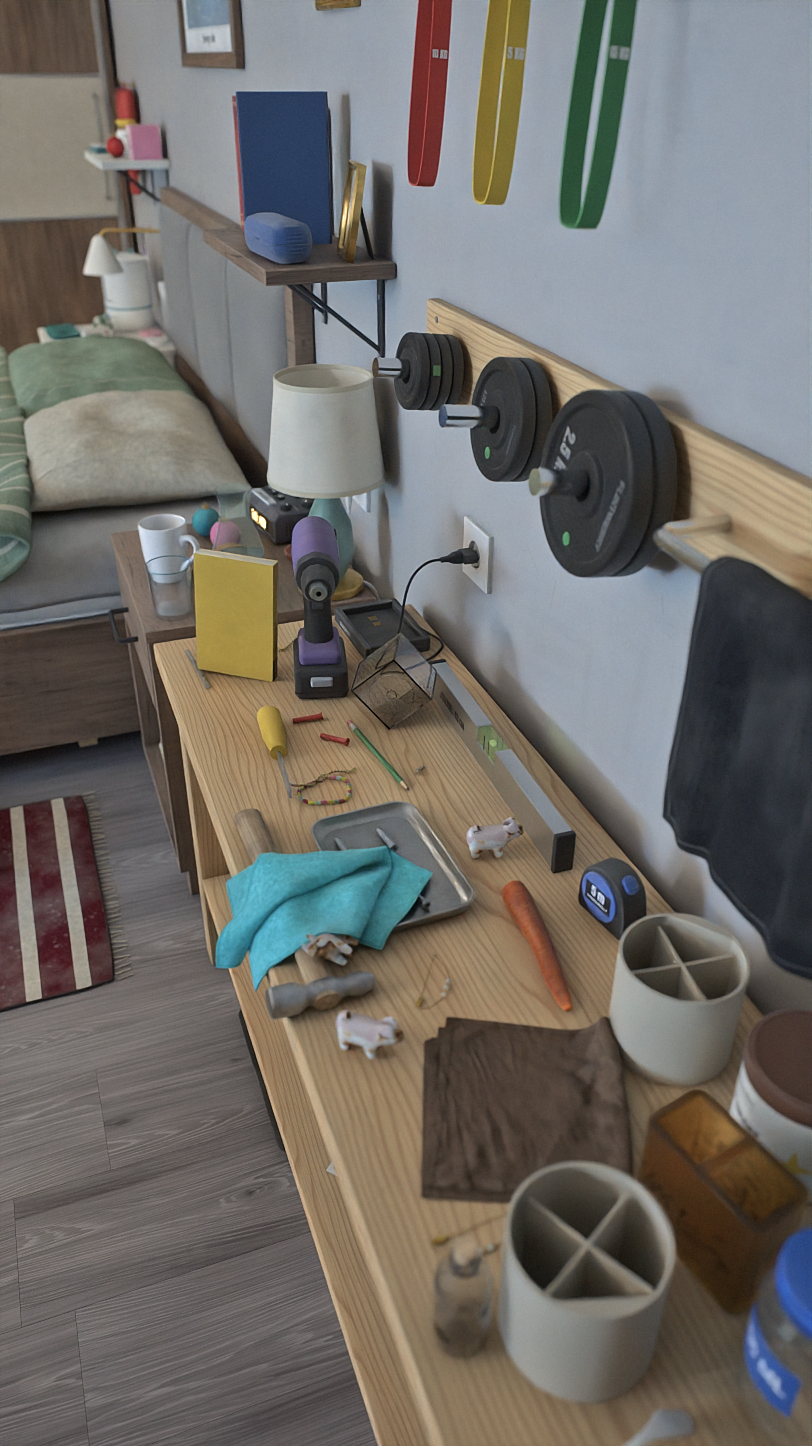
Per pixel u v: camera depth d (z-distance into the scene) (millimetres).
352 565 2119
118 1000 1840
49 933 1972
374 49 1530
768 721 778
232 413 2659
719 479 920
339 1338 1356
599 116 902
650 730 1144
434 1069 940
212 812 1276
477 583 1502
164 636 1763
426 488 1651
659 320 994
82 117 3884
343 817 1239
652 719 1136
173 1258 1445
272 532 2053
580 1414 705
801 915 767
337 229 1831
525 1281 677
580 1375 693
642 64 949
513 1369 729
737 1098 852
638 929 963
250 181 1682
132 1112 1645
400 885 1132
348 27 1611
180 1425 1269
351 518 2066
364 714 1456
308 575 1342
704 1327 753
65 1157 1577
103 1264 1438
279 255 1558
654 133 950
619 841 1257
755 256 855
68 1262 1440
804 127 781
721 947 951
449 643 1678
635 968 991
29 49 3731
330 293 1934
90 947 1942
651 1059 921
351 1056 957
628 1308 663
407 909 1099
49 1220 1492
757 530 884
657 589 1080
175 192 3071
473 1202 835
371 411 1704
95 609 2257
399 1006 1007
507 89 1055
